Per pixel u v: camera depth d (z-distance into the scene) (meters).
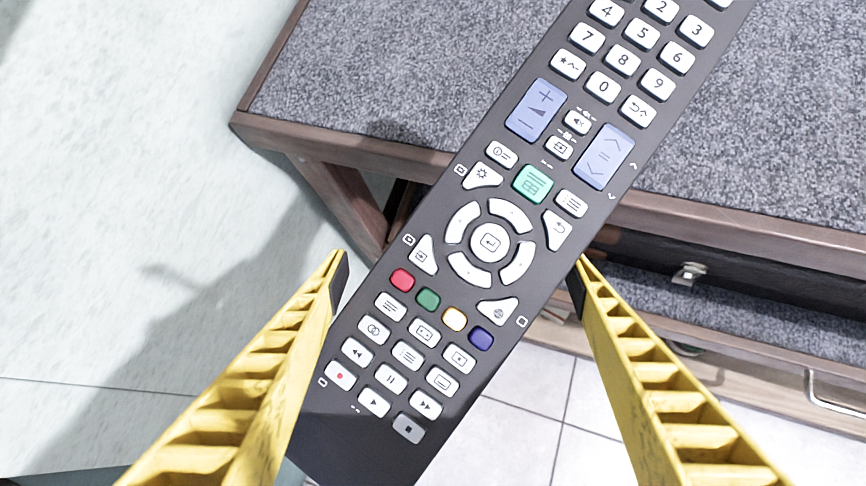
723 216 0.324
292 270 0.631
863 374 0.541
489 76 0.408
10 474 0.326
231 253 0.500
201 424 0.094
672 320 0.598
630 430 0.100
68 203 0.321
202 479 0.088
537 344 1.021
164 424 0.463
